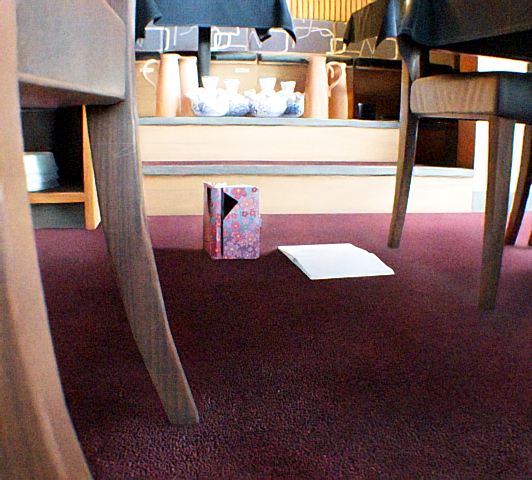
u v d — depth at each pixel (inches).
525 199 60.53
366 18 129.36
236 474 21.61
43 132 78.32
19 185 7.36
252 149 89.77
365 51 164.32
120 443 23.42
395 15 113.87
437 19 45.27
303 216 79.60
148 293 23.68
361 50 164.09
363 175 82.21
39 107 19.30
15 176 7.20
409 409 26.90
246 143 89.41
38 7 9.10
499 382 29.34
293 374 31.04
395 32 112.37
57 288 44.92
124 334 36.03
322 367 31.96
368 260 54.19
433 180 84.23
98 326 37.18
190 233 67.22
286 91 96.46
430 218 80.18
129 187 22.64
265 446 23.77
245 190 54.59
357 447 23.64
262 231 69.08
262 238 65.25
